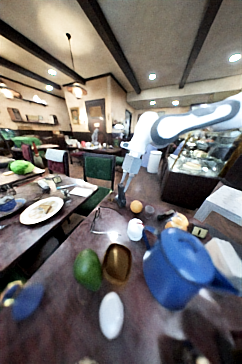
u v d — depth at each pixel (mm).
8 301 167
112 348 182
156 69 2277
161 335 195
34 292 210
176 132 274
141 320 210
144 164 2922
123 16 1258
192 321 210
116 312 161
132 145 399
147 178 2200
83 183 755
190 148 1428
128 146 411
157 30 1416
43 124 3956
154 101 3617
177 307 210
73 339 188
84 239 364
